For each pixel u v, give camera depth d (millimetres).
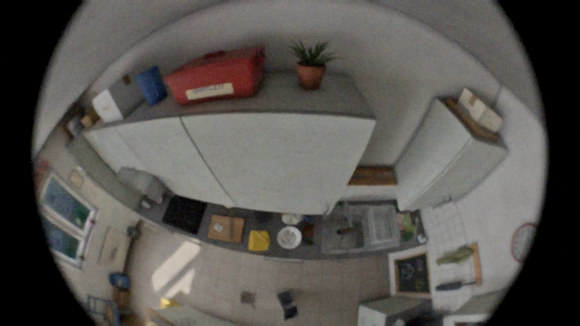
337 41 481
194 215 1375
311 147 459
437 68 437
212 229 1277
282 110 391
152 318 458
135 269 1277
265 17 427
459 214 718
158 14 208
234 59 339
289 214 1368
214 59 381
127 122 444
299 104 404
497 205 328
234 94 428
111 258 941
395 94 610
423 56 424
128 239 1494
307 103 407
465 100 404
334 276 1628
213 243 1200
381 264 1643
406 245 1088
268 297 1444
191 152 532
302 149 469
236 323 1113
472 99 352
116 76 520
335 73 590
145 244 1682
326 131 407
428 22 272
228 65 351
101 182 790
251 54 366
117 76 523
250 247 1200
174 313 740
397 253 1513
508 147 275
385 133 804
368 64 531
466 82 408
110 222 1225
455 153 434
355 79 596
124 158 681
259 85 490
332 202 749
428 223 1108
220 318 1130
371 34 429
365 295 1357
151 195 737
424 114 651
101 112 423
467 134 355
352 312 1206
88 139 574
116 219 1381
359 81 600
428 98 572
